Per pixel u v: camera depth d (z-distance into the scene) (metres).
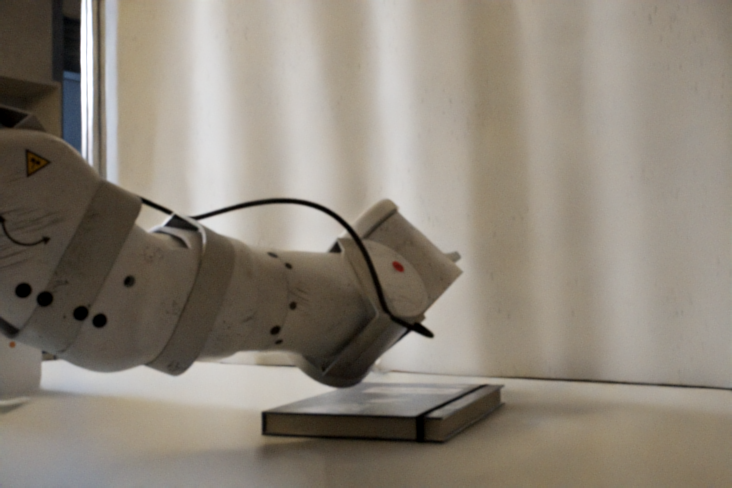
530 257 1.016
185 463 0.534
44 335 0.446
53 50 4.078
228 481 0.479
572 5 0.993
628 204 0.942
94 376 1.145
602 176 0.967
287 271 0.580
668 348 0.910
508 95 1.040
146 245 0.478
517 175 1.030
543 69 1.014
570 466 0.500
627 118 0.943
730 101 0.864
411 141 1.113
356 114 1.197
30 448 0.600
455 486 0.455
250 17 1.324
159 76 1.475
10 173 0.421
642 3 0.930
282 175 1.282
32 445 0.612
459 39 1.073
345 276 0.616
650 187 0.923
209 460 0.542
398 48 1.138
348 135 1.200
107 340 0.469
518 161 1.030
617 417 0.684
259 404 0.814
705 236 0.881
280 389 0.939
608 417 0.685
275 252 0.592
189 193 1.428
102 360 0.469
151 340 0.494
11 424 0.718
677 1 0.905
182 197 1.436
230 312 0.540
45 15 3.934
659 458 0.517
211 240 0.536
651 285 0.923
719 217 0.870
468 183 1.055
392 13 1.151
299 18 1.259
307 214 1.247
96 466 0.530
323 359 0.648
